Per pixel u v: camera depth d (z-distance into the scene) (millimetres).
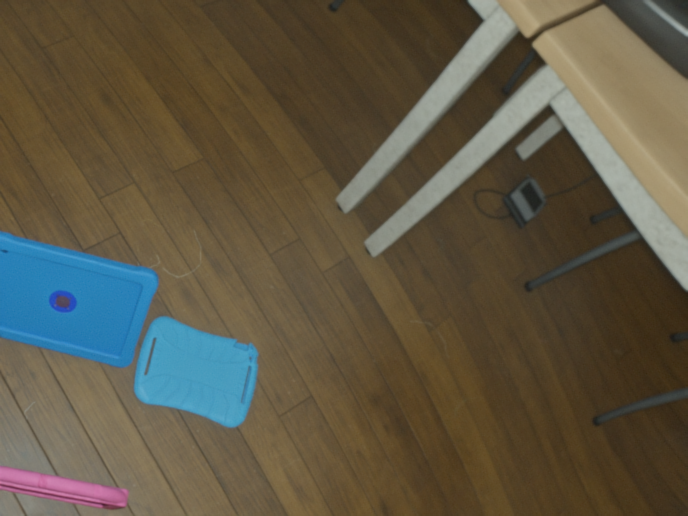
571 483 1248
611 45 658
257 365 1268
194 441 1239
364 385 1284
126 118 1410
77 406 1245
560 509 1231
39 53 1445
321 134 1434
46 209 1343
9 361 1260
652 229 669
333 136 1435
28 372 1257
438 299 1345
